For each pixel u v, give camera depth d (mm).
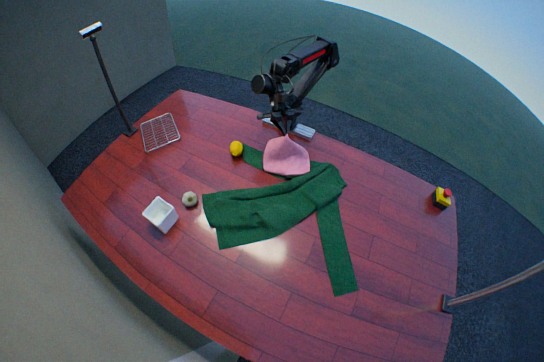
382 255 595
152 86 2634
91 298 374
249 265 570
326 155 834
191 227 626
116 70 2111
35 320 136
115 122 2144
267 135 884
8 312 93
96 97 2026
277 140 712
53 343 134
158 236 599
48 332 142
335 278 552
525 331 695
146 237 593
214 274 548
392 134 2226
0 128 551
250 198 694
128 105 2354
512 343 693
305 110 2347
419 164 1967
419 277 545
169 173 743
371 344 436
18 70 904
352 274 559
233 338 450
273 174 760
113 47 1887
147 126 901
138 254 558
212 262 568
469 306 1063
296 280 550
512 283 247
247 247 601
